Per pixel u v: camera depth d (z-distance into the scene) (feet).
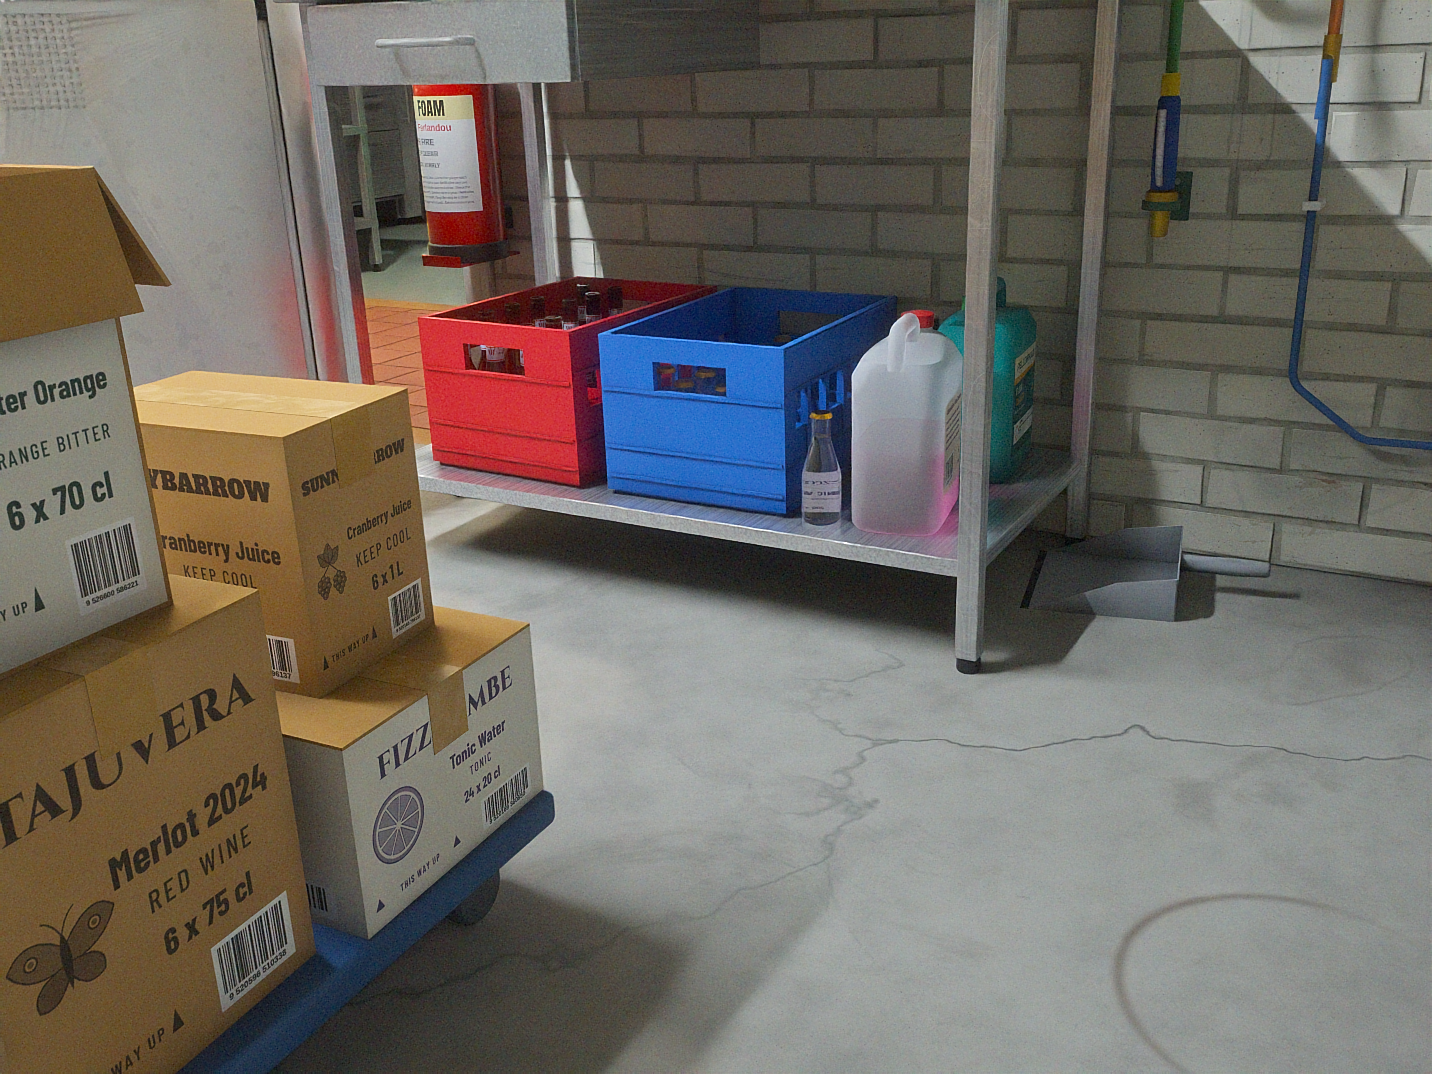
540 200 8.218
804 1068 3.664
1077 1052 3.689
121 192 6.751
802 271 7.725
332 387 3.930
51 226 2.722
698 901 4.386
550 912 4.359
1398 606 6.390
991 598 6.643
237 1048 3.247
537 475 6.965
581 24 5.838
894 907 4.321
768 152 7.601
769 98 7.486
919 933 4.193
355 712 3.607
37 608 2.854
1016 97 6.830
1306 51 6.156
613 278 8.380
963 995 3.918
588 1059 3.725
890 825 4.768
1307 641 6.065
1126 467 7.148
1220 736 5.286
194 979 3.193
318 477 3.580
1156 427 7.008
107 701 2.864
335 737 3.479
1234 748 5.195
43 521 2.839
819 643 6.218
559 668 6.064
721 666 6.025
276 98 7.032
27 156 6.510
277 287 7.246
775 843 4.686
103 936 2.934
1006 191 7.005
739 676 5.924
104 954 2.943
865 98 7.224
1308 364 6.548
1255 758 5.120
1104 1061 3.654
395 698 3.676
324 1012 3.460
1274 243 6.454
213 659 3.122
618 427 6.612
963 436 5.522
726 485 6.416
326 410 3.673
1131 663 5.914
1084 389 6.920
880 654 6.085
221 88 6.843
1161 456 7.051
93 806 2.867
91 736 2.840
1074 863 4.516
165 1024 3.128
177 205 6.893
